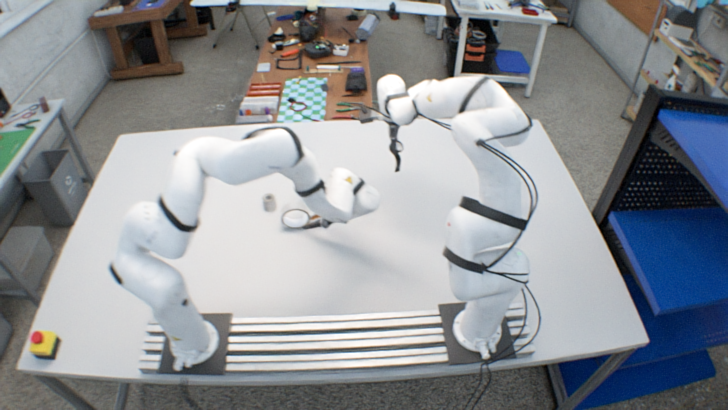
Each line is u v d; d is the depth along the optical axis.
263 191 1.525
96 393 1.772
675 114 1.043
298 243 1.366
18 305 2.065
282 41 2.601
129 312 1.174
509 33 4.521
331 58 2.439
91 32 3.383
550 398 1.811
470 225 0.825
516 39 4.415
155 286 0.827
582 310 1.198
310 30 2.537
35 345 1.018
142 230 0.840
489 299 0.943
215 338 1.072
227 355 1.089
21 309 2.049
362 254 1.339
